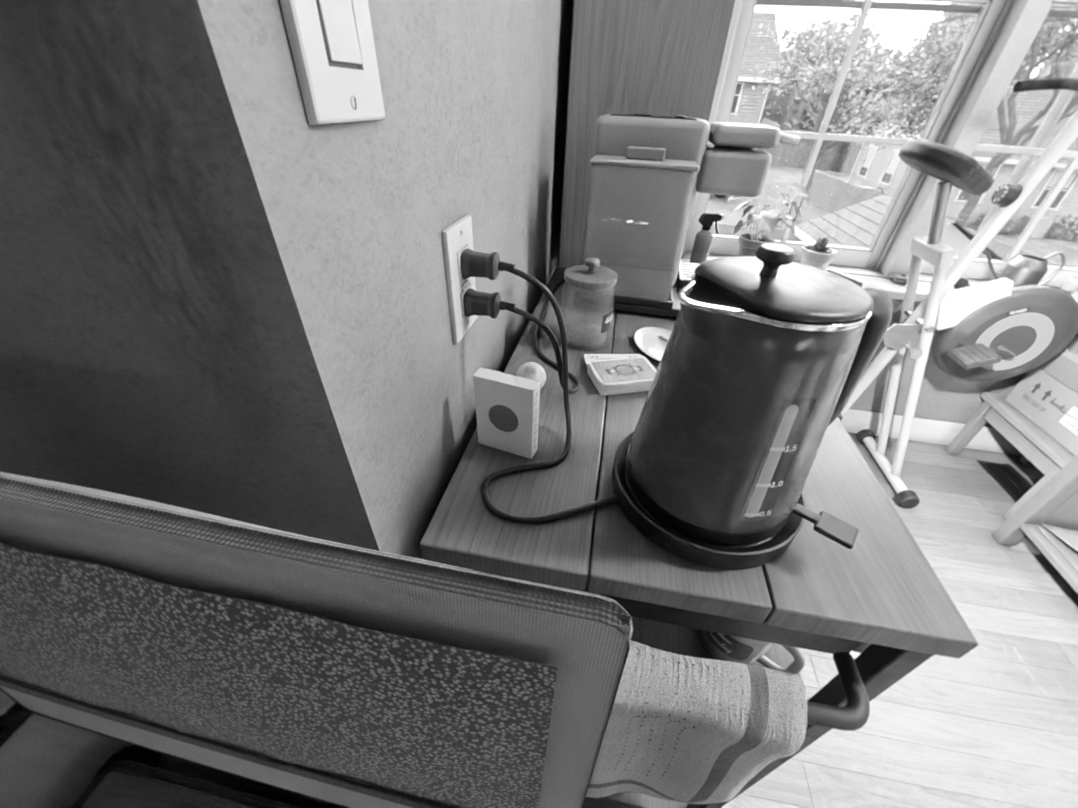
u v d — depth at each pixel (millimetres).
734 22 1184
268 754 252
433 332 387
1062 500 1269
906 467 1717
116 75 162
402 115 284
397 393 334
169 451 312
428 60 308
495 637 154
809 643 401
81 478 363
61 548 177
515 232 641
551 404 534
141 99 166
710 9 699
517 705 164
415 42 287
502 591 146
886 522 398
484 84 426
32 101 174
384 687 173
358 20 218
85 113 174
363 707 185
